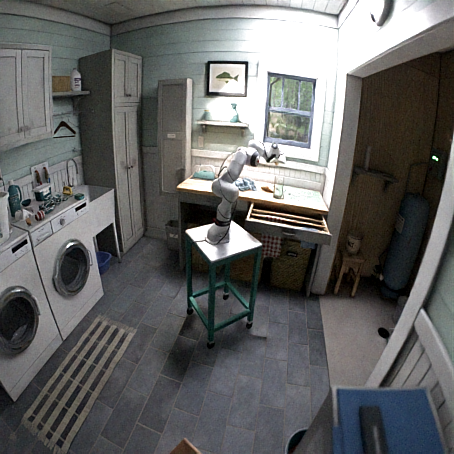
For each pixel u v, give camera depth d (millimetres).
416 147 2158
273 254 2197
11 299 1165
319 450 479
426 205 1971
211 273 1633
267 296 2556
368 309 2347
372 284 2743
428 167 2078
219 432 1324
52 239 1582
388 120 2175
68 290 1755
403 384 634
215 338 2036
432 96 1882
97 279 2218
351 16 1537
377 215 2578
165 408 1438
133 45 2589
